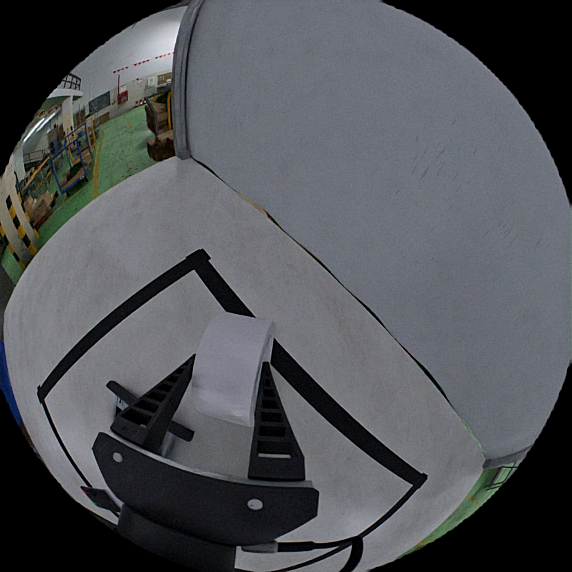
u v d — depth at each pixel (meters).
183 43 0.192
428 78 0.084
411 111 0.145
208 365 0.138
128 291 0.357
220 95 0.340
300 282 0.432
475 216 0.162
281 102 0.273
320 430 0.290
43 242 1.110
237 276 0.417
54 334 0.248
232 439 0.263
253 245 0.462
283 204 0.448
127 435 0.061
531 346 0.106
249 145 0.407
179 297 0.373
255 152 0.411
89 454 0.137
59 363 0.222
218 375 0.136
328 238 0.409
